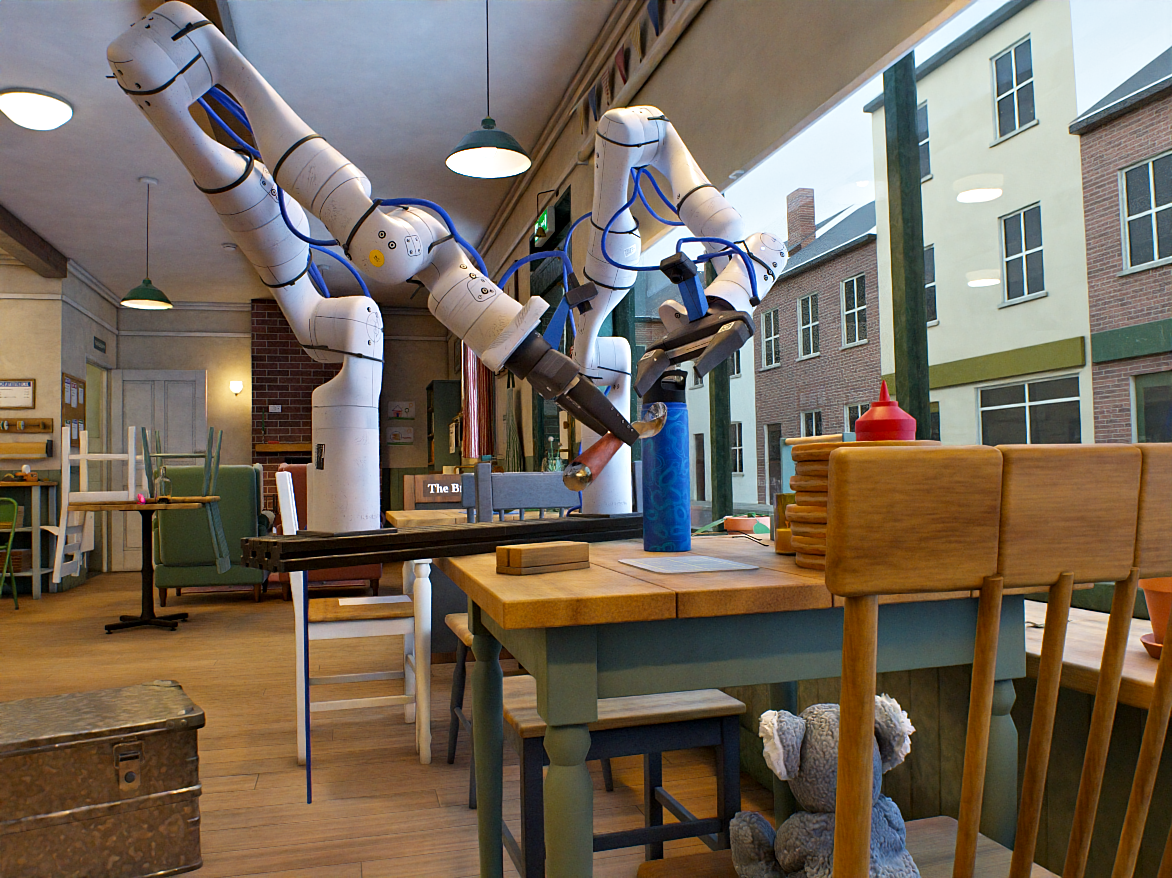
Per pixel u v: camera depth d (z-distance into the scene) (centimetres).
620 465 158.8
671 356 112.8
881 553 51.2
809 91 208.1
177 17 87.5
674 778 244.9
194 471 595.8
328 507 118.1
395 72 396.3
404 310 946.8
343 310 118.7
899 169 193.8
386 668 396.1
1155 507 54.8
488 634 140.5
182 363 889.2
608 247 144.8
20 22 339.3
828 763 77.7
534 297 89.1
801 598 89.4
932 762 169.0
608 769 235.7
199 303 890.0
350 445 118.5
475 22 353.7
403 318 949.6
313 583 725.5
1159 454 54.5
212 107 388.7
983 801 102.9
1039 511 52.7
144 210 586.1
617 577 98.4
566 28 360.2
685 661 93.0
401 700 270.6
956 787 162.1
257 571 616.9
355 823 215.8
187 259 719.2
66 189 538.4
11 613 576.4
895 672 180.8
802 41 210.8
